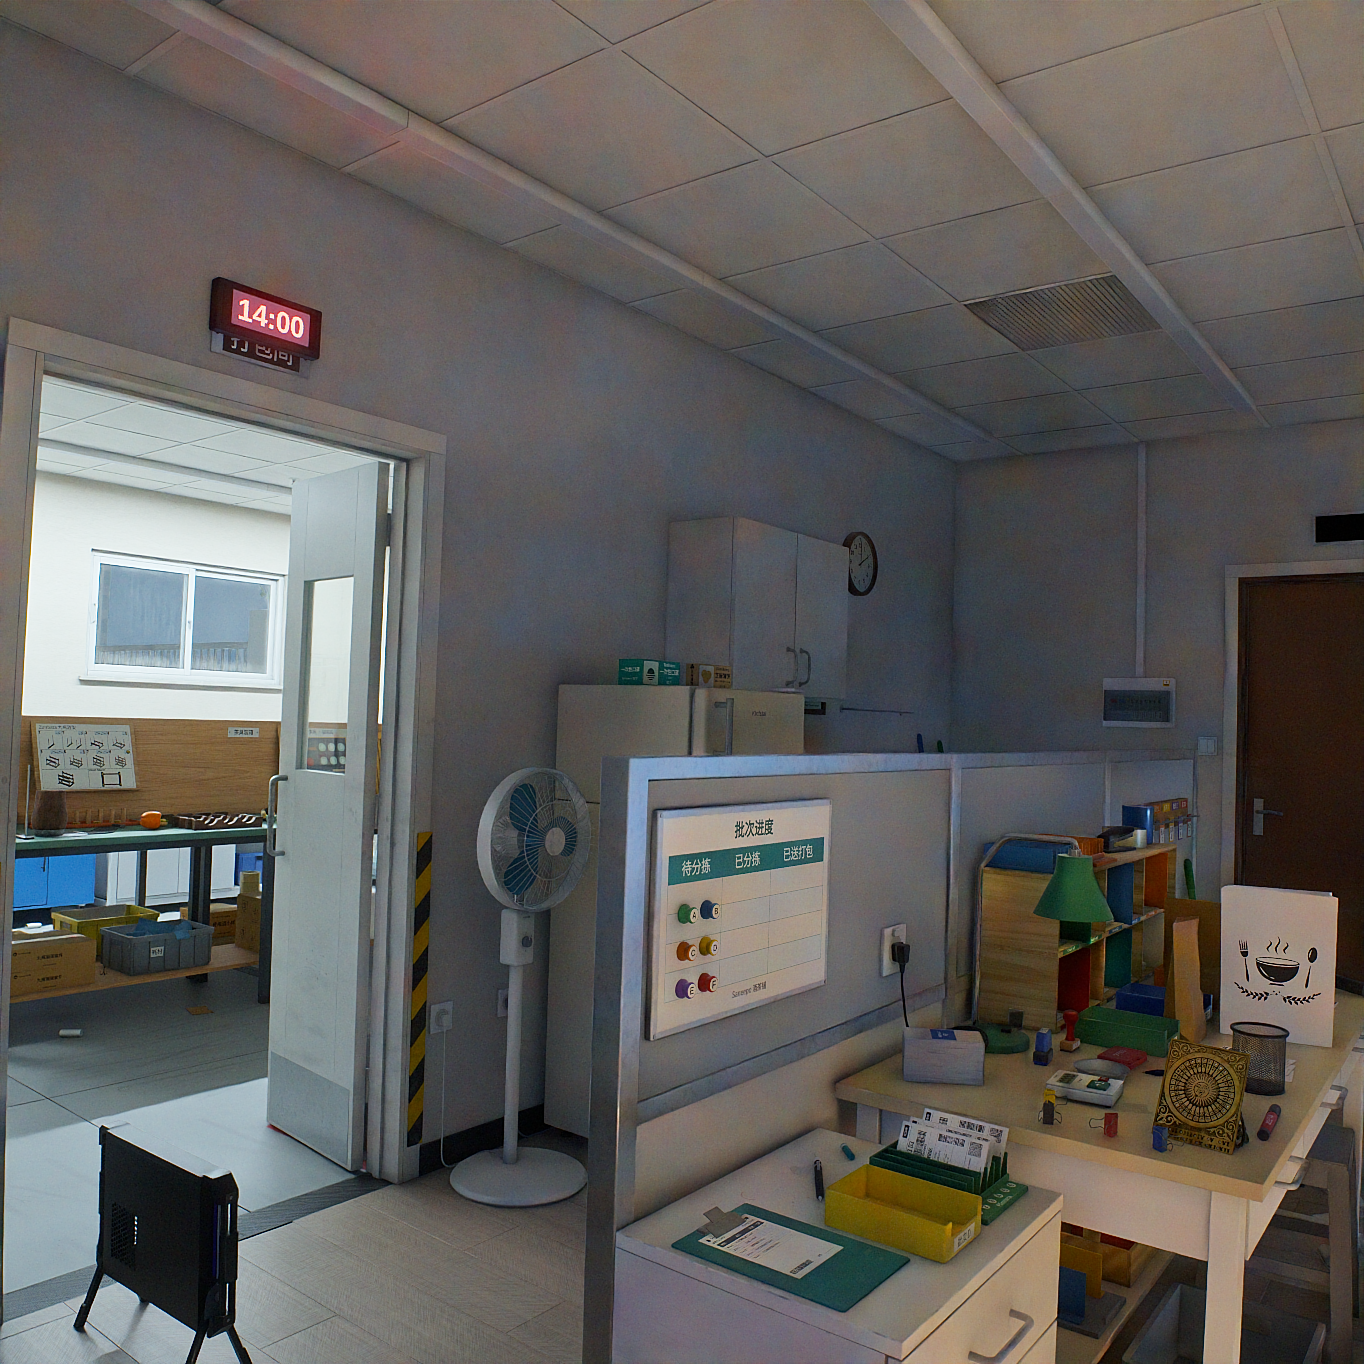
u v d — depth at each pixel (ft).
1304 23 7.258
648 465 13.348
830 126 8.910
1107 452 18.616
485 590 11.310
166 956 16.095
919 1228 4.475
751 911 5.389
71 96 8.032
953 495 20.177
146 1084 12.781
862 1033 6.372
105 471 23.256
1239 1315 4.899
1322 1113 6.707
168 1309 7.285
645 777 4.790
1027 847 7.437
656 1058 4.881
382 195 10.274
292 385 9.548
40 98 7.858
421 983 10.590
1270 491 17.049
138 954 15.764
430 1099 10.739
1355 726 16.442
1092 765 9.569
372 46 7.971
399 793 10.614
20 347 7.754
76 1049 13.928
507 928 10.699
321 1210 9.757
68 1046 14.031
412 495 10.726
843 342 14.067
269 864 16.630
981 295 12.339
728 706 10.769
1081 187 9.741
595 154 9.497
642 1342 4.509
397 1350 7.613
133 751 16.799
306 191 9.633
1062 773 8.967
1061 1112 5.657
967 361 14.573
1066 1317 6.995
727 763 5.288
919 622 19.077
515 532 11.636
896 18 7.215
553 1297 8.431
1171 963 7.032
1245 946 7.271
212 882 24.120
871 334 13.736
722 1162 5.291
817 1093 5.981
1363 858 16.282
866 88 8.339
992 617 19.709
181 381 8.713
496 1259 9.002
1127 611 18.292
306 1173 10.530
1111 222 10.396
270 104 8.785
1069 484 18.985
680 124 8.962
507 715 11.551
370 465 10.935
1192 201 9.890
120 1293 8.154
